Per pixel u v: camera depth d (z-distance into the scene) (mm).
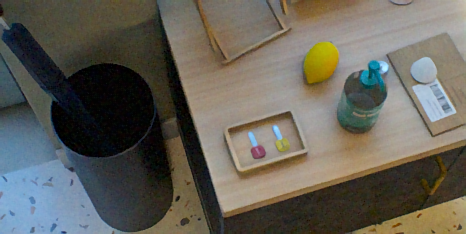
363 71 1244
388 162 1283
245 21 1404
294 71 1359
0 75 1786
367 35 1392
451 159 1429
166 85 1664
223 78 1352
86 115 1454
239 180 1268
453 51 1373
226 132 1286
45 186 1843
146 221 1745
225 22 1403
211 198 1421
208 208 1591
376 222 1703
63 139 1501
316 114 1322
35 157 1876
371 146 1296
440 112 1320
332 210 1490
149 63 1556
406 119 1318
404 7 1419
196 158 1525
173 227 1799
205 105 1328
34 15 1292
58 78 1333
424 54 1370
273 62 1367
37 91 1517
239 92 1340
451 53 1371
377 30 1397
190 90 1341
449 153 1388
